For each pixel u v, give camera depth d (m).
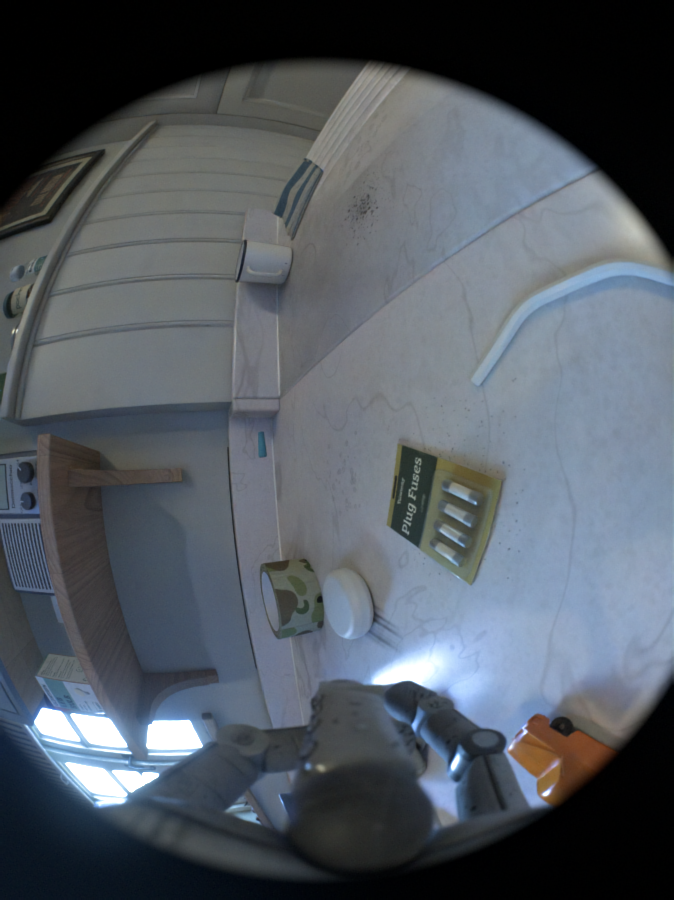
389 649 0.206
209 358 0.428
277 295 0.453
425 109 0.072
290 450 0.414
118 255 0.346
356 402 0.242
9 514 0.208
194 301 0.416
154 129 0.301
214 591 0.470
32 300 0.251
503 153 0.055
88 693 0.204
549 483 0.094
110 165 0.260
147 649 0.404
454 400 0.145
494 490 0.122
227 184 0.431
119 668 0.288
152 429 0.442
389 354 0.195
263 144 0.470
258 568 0.481
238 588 0.488
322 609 0.331
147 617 0.414
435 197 0.115
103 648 0.262
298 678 0.478
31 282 0.294
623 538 0.058
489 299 0.109
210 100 0.264
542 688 0.077
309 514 0.358
